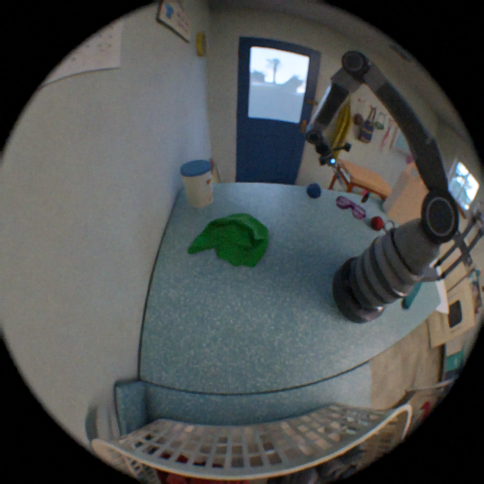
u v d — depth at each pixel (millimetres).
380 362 796
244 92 1057
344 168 956
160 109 358
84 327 146
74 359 96
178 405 209
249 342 317
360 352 275
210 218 545
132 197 321
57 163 90
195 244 460
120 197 273
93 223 197
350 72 131
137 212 350
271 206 594
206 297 380
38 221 76
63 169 106
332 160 416
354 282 317
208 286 398
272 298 383
